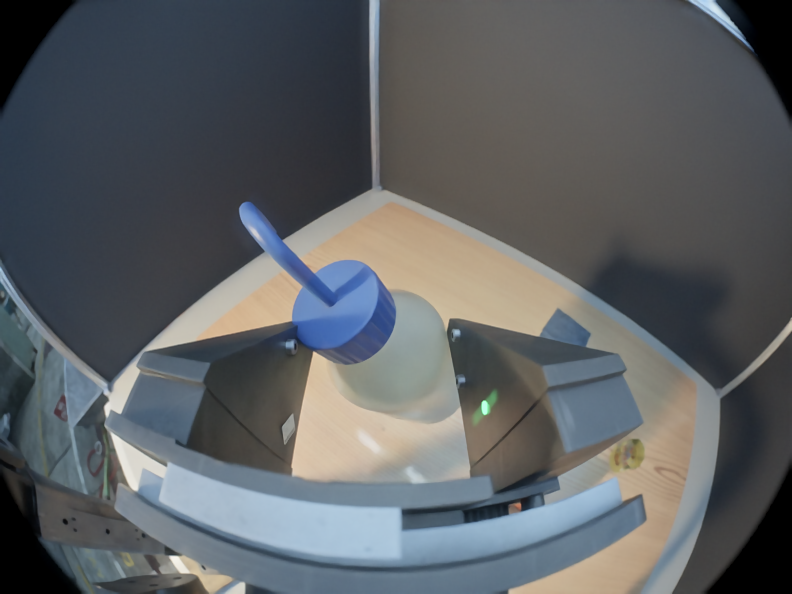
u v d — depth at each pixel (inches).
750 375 7.94
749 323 8.38
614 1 5.22
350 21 17.55
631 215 16.80
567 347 2.43
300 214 28.95
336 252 27.19
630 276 19.71
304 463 14.21
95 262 11.63
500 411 2.65
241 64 13.82
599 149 15.81
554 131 17.73
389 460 14.67
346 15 16.70
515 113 19.02
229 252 23.67
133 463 11.10
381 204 33.62
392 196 35.07
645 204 15.19
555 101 15.83
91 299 12.05
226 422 1.98
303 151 24.54
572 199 20.45
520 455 2.06
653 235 15.91
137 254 15.18
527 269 26.09
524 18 11.78
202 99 13.36
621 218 17.73
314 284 3.75
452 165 27.17
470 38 16.07
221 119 15.84
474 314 22.26
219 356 2.08
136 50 5.88
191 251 19.93
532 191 22.93
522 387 2.21
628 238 18.12
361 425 16.19
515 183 23.67
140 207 13.79
